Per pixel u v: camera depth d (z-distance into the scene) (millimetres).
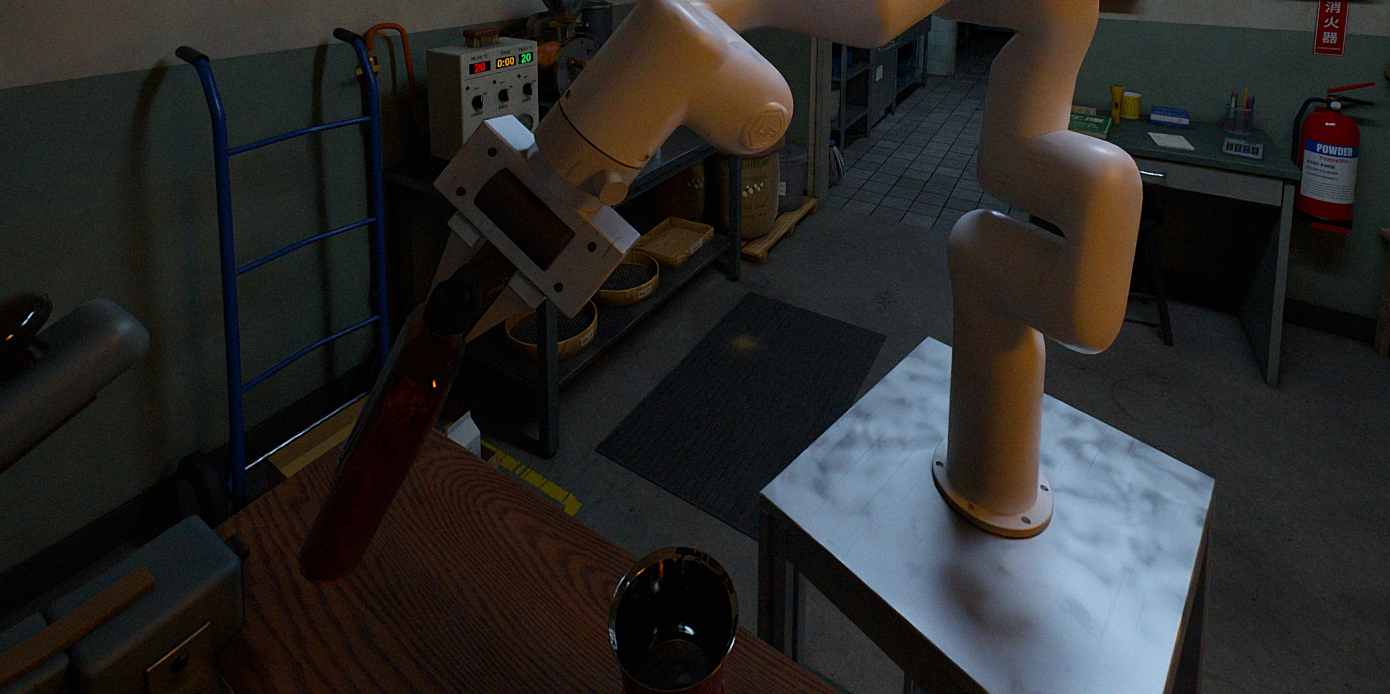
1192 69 2446
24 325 374
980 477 670
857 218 3199
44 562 1369
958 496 684
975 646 552
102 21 1394
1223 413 1903
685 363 2090
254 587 506
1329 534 1531
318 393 1834
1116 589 602
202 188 1568
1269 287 2047
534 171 410
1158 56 2499
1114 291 579
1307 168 2191
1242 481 1670
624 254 408
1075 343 580
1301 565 1455
